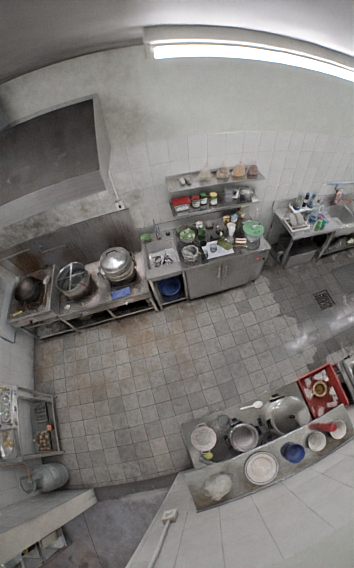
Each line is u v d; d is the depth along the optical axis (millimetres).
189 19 275
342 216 3334
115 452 1953
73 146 1044
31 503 1067
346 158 2580
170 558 472
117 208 2119
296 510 627
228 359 2682
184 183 2031
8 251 1884
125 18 208
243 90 1552
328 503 581
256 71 1415
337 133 2189
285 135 2078
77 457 1839
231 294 3197
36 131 957
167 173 2061
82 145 1059
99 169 1098
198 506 901
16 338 2172
